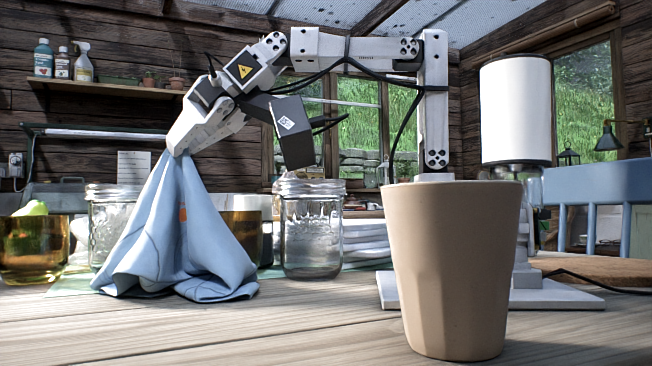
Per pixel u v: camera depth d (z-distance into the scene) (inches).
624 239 32.04
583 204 35.69
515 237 10.04
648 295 16.54
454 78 156.84
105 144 108.29
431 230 9.63
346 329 12.61
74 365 10.02
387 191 10.51
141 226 18.63
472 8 129.33
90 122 107.18
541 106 28.95
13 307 16.46
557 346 10.75
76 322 14.01
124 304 16.64
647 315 13.58
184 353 10.73
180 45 117.39
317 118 17.45
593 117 423.49
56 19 105.51
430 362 9.80
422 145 19.24
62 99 104.96
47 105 102.81
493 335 9.76
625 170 32.73
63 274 24.61
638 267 20.52
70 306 16.45
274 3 121.56
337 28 136.58
